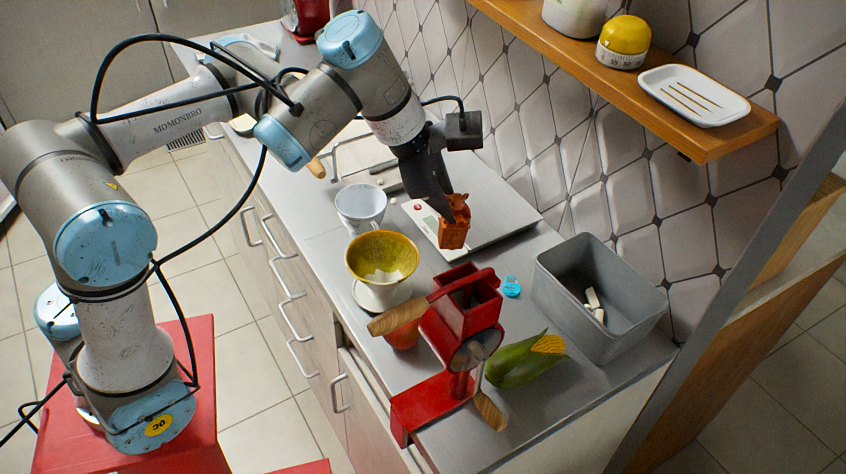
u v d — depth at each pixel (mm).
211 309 2054
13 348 1915
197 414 807
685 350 976
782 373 1978
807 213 927
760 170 735
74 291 510
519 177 1188
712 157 650
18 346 1920
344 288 1018
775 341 1410
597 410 934
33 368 1868
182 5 2539
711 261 849
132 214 478
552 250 975
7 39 2288
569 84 971
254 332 1995
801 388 1941
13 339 1938
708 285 870
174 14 2545
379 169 1202
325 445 1733
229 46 631
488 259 1081
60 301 677
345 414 1405
